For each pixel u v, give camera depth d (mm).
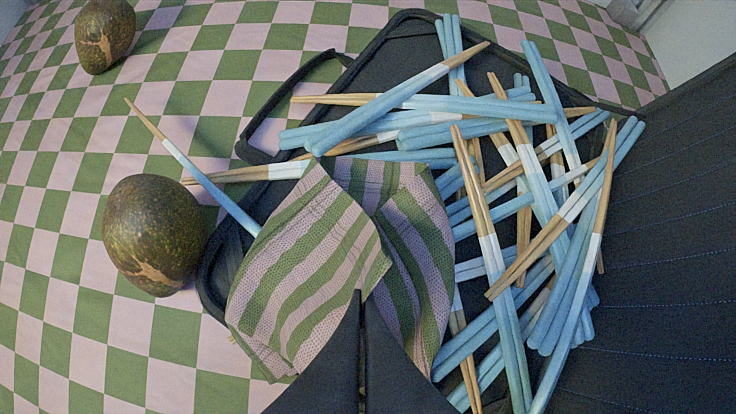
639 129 217
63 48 317
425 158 251
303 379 93
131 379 203
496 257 204
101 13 238
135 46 315
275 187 253
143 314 222
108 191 254
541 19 366
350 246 189
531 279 220
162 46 315
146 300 226
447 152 250
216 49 314
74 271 227
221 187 262
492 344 221
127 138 273
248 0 343
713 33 250
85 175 258
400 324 208
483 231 204
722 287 114
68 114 281
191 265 200
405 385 91
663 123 225
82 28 237
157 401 200
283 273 205
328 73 307
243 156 263
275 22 330
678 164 190
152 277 179
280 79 302
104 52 266
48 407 181
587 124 269
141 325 219
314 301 187
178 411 199
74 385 193
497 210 214
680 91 208
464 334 200
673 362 123
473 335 201
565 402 181
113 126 277
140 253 165
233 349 220
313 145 220
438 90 295
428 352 184
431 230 200
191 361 214
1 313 202
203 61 307
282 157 253
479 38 313
